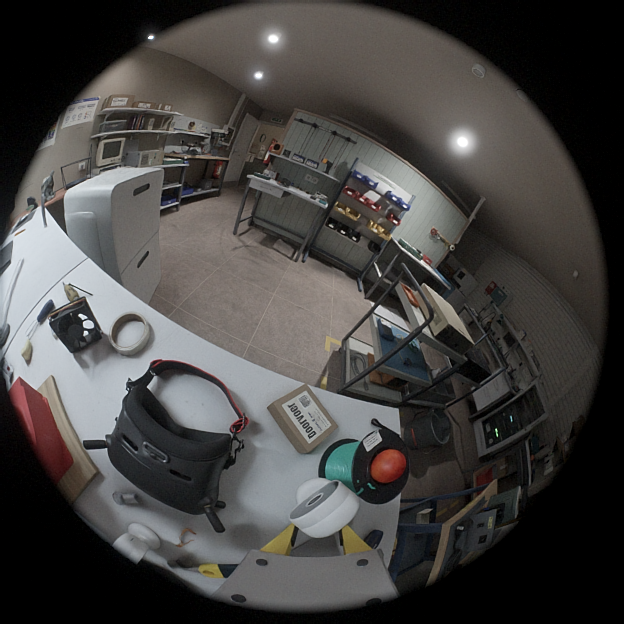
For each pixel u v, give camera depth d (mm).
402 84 540
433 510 265
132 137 779
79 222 271
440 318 718
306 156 1799
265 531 107
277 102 2074
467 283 2651
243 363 318
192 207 2268
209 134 1914
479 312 2375
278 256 2163
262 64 716
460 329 713
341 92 1156
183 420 196
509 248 1816
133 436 97
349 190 1907
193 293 1230
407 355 1029
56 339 101
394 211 1959
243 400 268
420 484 710
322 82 1024
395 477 143
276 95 1723
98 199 278
